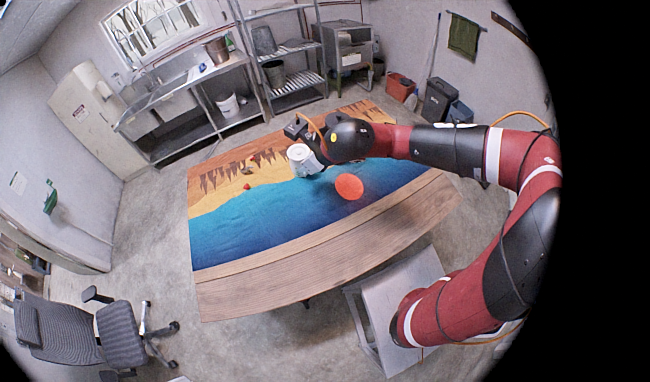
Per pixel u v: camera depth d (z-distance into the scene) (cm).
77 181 159.0
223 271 60.9
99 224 175.1
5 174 54.5
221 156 97.6
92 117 158.5
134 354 62.5
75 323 57.3
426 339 11.5
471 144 14.5
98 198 188.2
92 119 160.1
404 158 33.8
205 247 68.6
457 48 77.1
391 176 62.3
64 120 141.2
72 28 94.0
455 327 7.0
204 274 61.9
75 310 63.0
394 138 34.2
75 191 152.0
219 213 76.4
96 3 89.5
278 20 177.9
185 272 140.7
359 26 145.9
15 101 63.0
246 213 72.8
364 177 66.2
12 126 63.5
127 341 68.1
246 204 75.3
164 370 84.4
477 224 77.4
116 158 212.0
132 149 211.7
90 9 90.8
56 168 128.8
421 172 58.0
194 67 193.7
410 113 170.1
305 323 95.2
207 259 65.2
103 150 195.4
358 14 176.6
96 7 93.5
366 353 55.9
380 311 47.6
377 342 41.5
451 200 46.3
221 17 161.8
